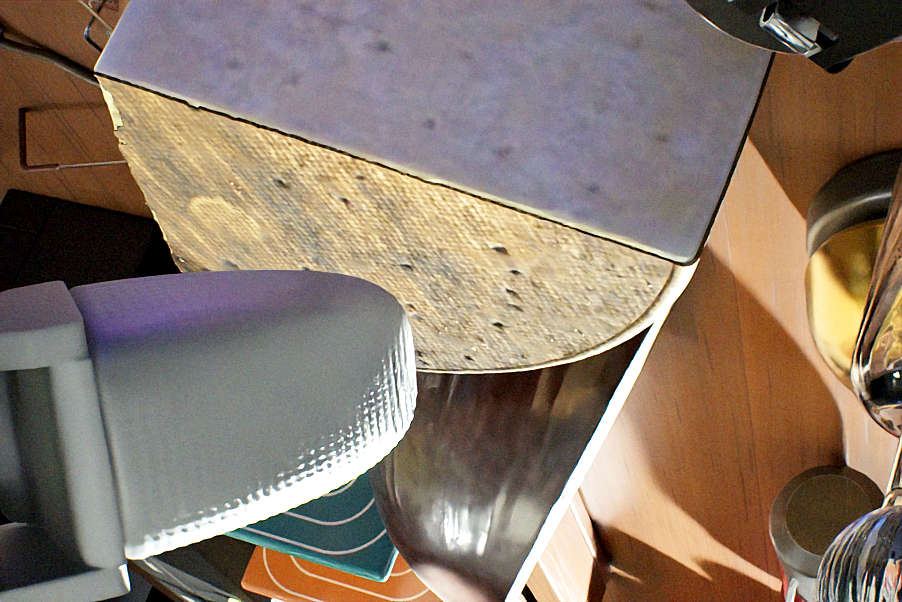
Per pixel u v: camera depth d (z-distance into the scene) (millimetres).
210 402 123
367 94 230
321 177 235
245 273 135
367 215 242
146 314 125
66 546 128
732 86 231
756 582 694
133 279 133
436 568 378
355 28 235
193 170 251
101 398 120
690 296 450
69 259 550
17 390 129
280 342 127
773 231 398
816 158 358
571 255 229
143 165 256
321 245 260
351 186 234
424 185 225
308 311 130
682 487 609
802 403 491
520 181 223
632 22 236
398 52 233
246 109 228
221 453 125
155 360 122
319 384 129
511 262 239
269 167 239
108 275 542
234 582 666
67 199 565
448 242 240
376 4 236
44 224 563
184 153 246
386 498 386
